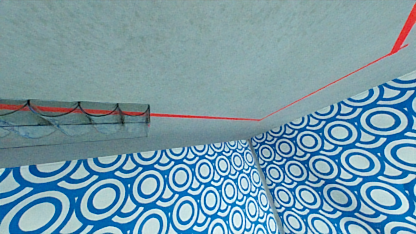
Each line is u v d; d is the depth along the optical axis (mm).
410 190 384
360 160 474
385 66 295
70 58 103
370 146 456
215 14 101
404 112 401
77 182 340
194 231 450
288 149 688
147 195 419
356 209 474
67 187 325
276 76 214
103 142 290
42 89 123
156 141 389
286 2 106
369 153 457
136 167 438
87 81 128
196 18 101
